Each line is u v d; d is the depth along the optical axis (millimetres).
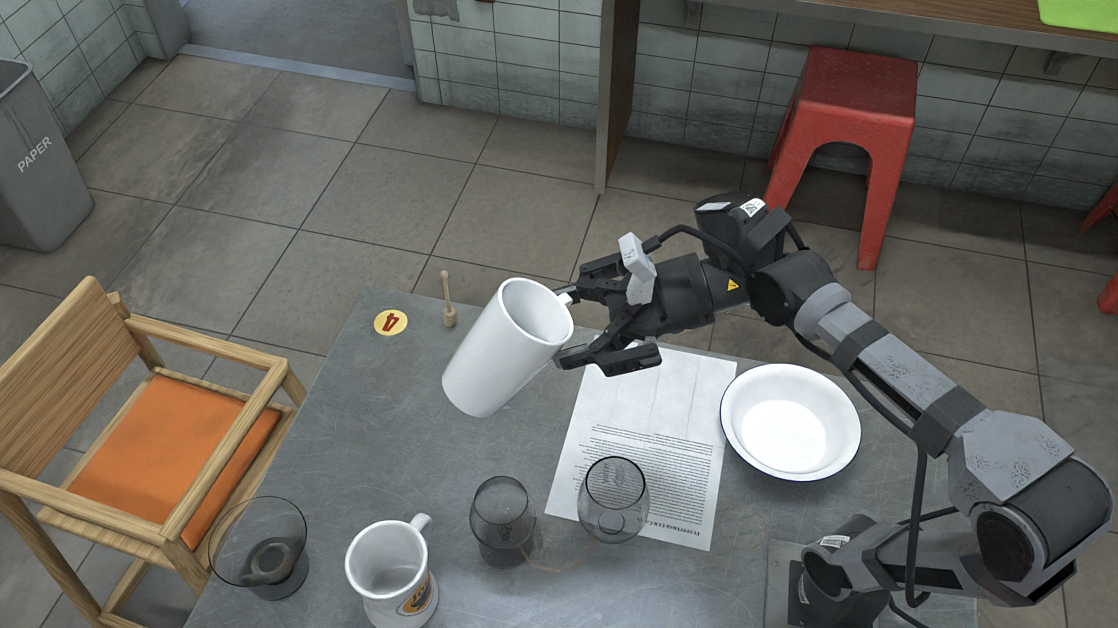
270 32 3042
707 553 1032
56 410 1236
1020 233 2385
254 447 1320
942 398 656
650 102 2546
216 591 1004
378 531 933
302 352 2130
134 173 2562
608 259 889
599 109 2093
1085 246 2352
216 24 3076
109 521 1111
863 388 701
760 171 2556
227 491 1272
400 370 1207
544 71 2561
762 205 783
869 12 1730
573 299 890
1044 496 603
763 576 1014
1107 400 2029
